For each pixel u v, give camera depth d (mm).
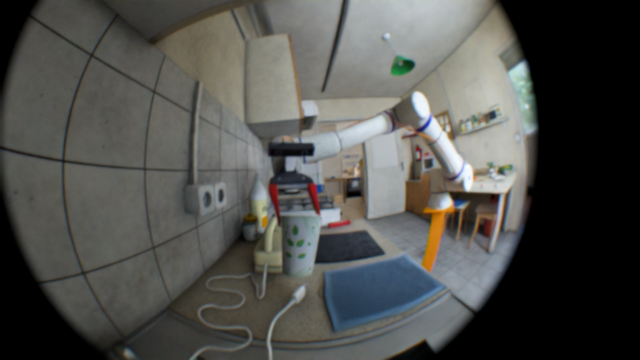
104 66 121
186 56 340
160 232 212
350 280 227
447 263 400
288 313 166
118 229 129
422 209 1541
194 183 337
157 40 210
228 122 603
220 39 546
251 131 934
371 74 1960
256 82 861
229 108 635
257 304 197
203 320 130
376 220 2186
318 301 189
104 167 131
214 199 361
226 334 107
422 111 440
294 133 1110
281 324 138
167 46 263
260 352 74
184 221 288
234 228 544
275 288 252
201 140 406
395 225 1726
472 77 600
